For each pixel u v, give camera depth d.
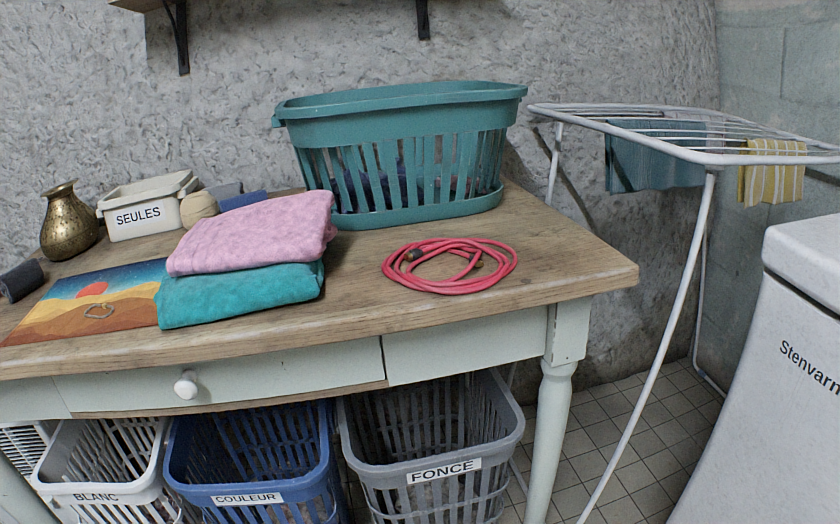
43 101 0.765
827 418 0.368
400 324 0.501
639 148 0.773
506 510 1.068
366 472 0.659
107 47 0.766
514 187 0.880
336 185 0.767
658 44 1.038
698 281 1.401
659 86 1.089
